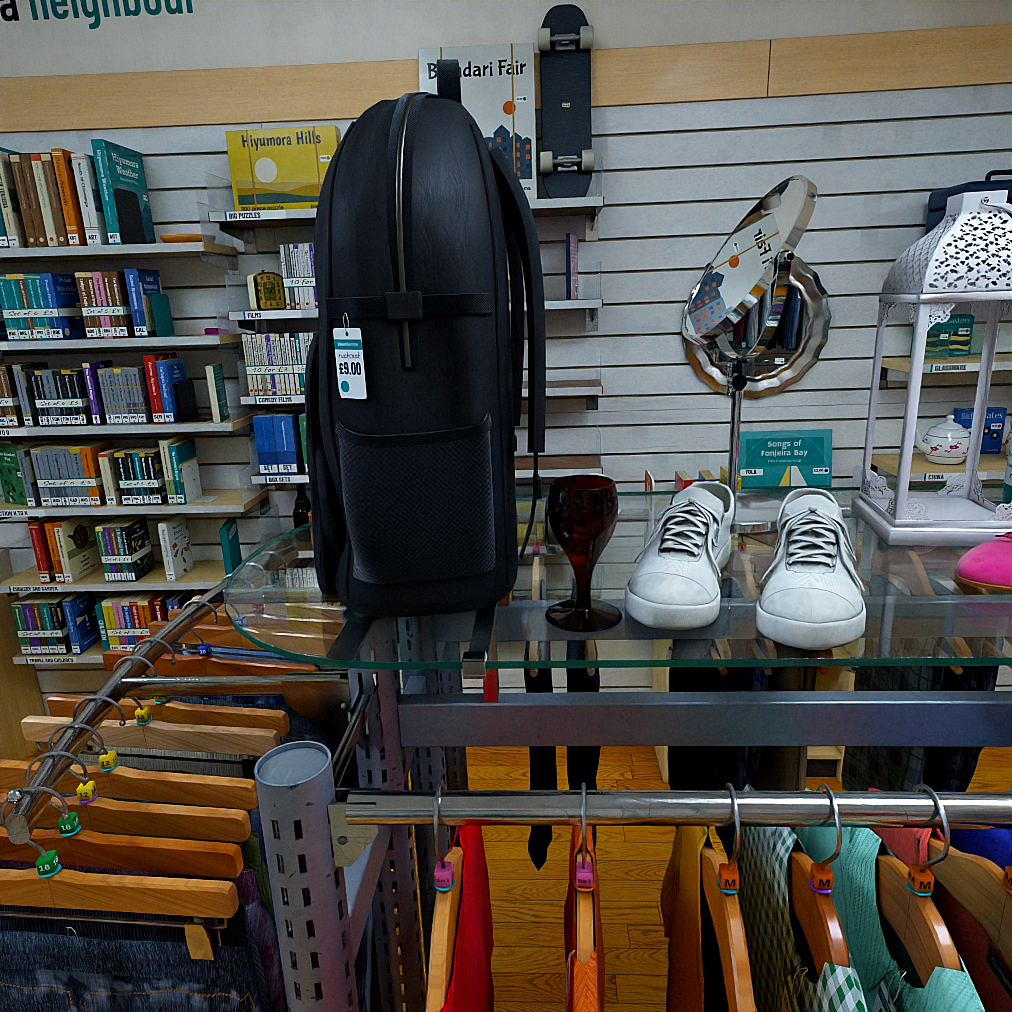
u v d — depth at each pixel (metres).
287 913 0.561
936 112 2.196
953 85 2.166
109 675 2.847
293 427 2.363
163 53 2.262
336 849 0.564
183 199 2.357
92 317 2.266
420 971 0.918
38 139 2.329
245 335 2.280
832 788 2.476
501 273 0.696
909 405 0.843
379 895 0.864
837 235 2.300
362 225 0.633
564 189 2.210
